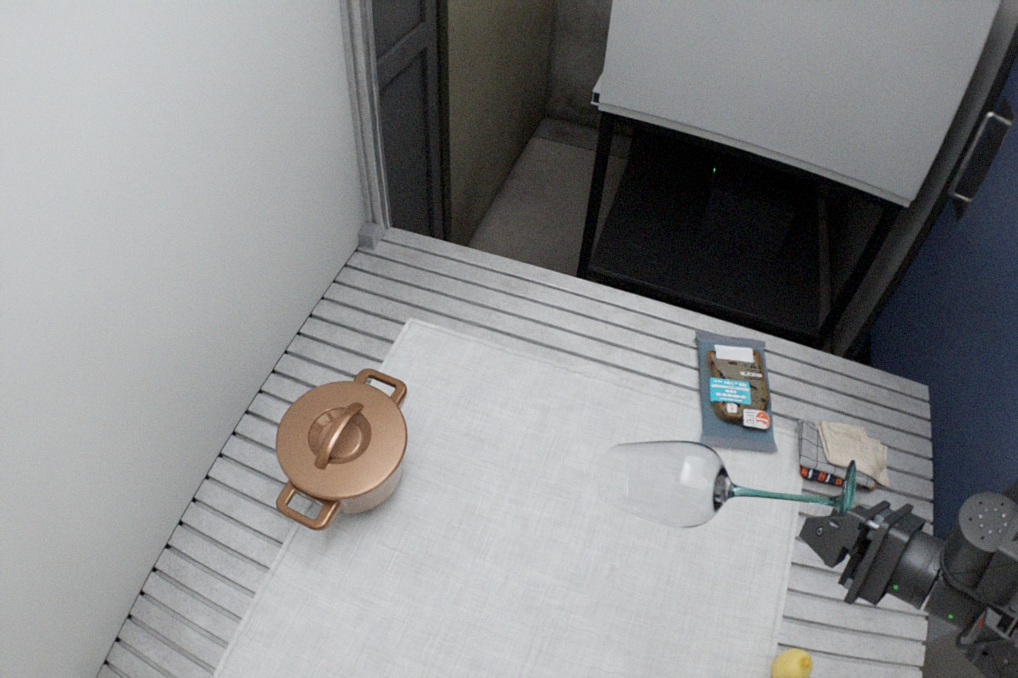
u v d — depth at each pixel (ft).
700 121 5.178
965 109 4.498
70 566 2.140
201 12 2.130
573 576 2.941
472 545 3.027
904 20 3.760
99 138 1.865
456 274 4.177
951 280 4.402
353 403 2.996
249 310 3.225
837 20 4.020
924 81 4.034
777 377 3.751
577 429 3.476
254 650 2.581
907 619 2.718
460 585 2.890
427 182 5.957
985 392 3.459
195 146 2.415
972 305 3.939
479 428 3.457
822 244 8.629
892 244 6.020
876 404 3.666
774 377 3.751
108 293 2.149
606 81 5.217
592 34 8.837
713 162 8.434
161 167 2.250
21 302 1.703
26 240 1.662
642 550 3.035
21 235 1.634
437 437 3.409
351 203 4.025
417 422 3.461
